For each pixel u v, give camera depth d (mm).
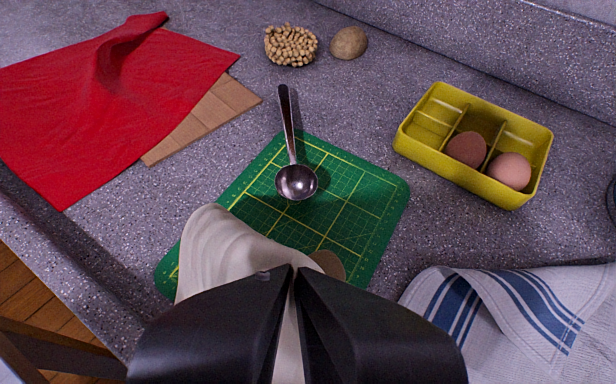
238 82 438
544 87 463
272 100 428
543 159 354
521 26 431
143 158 351
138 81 422
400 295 289
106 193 327
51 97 399
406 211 341
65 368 517
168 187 337
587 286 283
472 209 349
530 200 362
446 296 290
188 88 421
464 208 349
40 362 461
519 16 425
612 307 296
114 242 298
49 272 249
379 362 52
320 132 400
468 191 363
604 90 425
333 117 417
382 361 52
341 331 60
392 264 306
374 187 354
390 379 51
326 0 573
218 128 391
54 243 267
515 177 327
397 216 334
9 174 332
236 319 59
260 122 402
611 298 301
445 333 58
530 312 277
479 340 271
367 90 455
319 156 374
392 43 531
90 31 488
